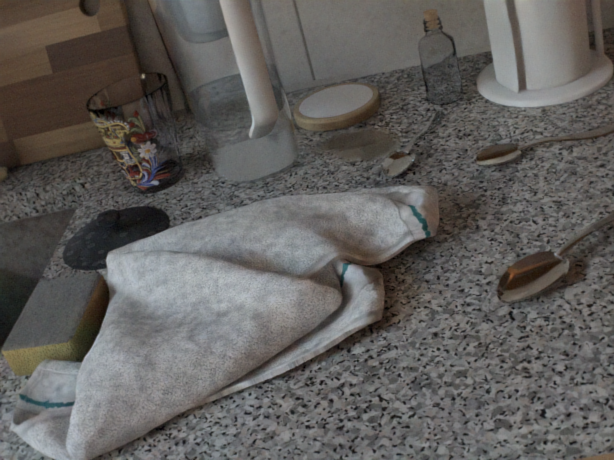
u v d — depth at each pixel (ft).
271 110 2.540
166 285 2.189
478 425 1.680
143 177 2.905
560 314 1.902
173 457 1.811
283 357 1.991
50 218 3.342
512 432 1.648
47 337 2.137
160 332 2.035
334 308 2.054
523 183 2.419
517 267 2.047
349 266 2.109
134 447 1.867
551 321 1.890
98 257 2.622
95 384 1.892
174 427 1.894
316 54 3.384
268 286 2.042
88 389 1.884
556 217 2.233
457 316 1.988
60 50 3.289
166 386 1.890
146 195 2.951
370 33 3.329
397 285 2.150
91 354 1.988
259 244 2.225
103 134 2.837
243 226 2.285
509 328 1.906
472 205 2.385
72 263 2.641
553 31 2.732
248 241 2.237
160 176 2.914
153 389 1.886
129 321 2.100
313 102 3.160
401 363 1.896
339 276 2.143
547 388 1.718
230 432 1.838
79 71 3.309
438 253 2.226
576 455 1.677
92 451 1.827
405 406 1.778
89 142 3.400
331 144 2.933
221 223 2.318
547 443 1.661
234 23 2.379
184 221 2.719
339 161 2.813
